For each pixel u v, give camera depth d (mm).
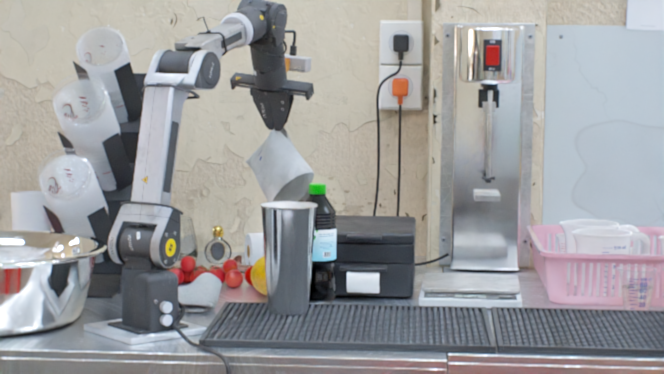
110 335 2141
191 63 2216
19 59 2993
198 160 2990
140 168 2180
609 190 2934
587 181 2935
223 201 2994
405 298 2492
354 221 2614
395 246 2469
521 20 2778
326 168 2974
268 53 2461
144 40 2970
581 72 2913
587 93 2917
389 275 2475
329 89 2955
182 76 2204
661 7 2889
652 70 2903
